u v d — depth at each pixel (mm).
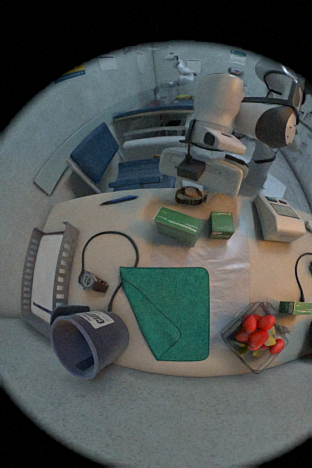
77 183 529
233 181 239
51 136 214
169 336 264
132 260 317
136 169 481
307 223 323
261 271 303
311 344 223
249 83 546
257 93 698
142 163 470
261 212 315
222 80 65
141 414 108
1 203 123
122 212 353
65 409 51
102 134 453
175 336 263
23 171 173
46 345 192
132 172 484
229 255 313
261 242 321
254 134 162
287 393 114
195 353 259
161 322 275
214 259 312
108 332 199
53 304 231
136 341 270
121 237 333
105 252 324
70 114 221
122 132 763
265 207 291
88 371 146
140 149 809
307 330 252
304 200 1268
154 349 253
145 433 67
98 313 228
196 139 178
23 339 141
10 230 196
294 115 79
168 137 738
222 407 131
